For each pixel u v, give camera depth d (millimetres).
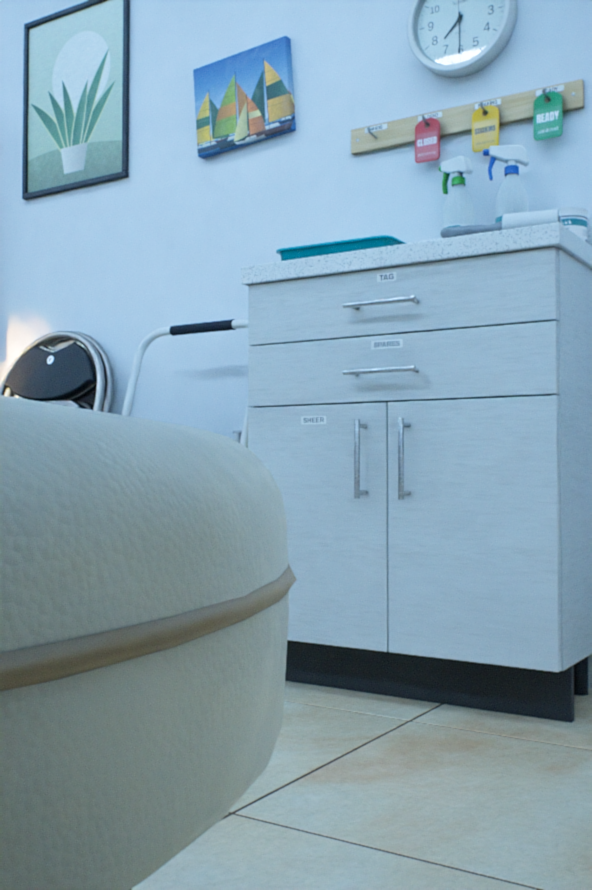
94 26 2771
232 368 2469
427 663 1818
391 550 1789
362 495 1826
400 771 1398
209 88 2504
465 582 1707
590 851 1107
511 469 1666
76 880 121
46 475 121
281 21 2417
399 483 1739
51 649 116
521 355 1662
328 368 1876
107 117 2732
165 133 2618
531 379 1651
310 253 1943
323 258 1876
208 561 149
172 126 2605
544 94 1984
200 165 2547
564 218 1889
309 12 2372
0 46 3003
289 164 2391
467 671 1773
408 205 2206
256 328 1974
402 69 2225
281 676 197
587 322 1795
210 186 2527
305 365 1905
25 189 2899
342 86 2313
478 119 2084
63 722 118
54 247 2844
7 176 2967
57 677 116
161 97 2630
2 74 2994
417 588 1757
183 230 2573
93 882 124
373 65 2268
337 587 1850
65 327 2808
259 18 2455
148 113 2654
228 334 2480
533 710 1703
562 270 1663
